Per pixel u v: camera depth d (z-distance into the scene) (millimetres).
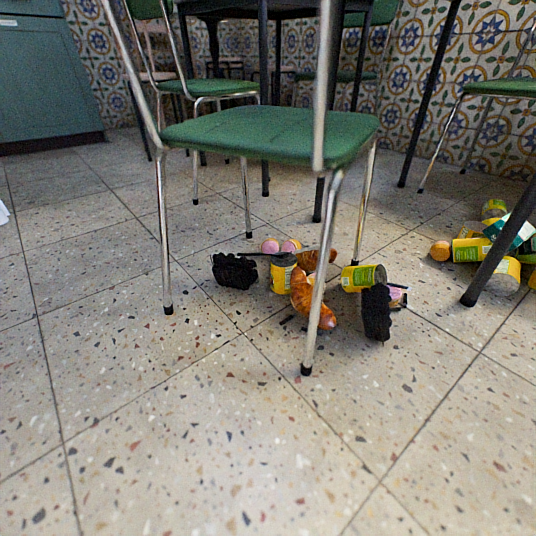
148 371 635
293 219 1186
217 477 478
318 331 721
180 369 638
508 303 794
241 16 1474
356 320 749
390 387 601
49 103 1866
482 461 496
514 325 733
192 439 524
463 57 1487
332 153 432
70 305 799
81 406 574
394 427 538
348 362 650
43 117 1880
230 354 669
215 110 3022
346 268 811
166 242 668
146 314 770
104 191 1436
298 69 2296
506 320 746
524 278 879
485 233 854
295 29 2178
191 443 519
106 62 2292
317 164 414
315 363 648
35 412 566
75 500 457
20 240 1073
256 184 1490
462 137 1619
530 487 469
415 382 610
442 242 935
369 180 730
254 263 806
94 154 1941
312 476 478
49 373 633
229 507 447
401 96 1781
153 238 1077
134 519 438
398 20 1643
